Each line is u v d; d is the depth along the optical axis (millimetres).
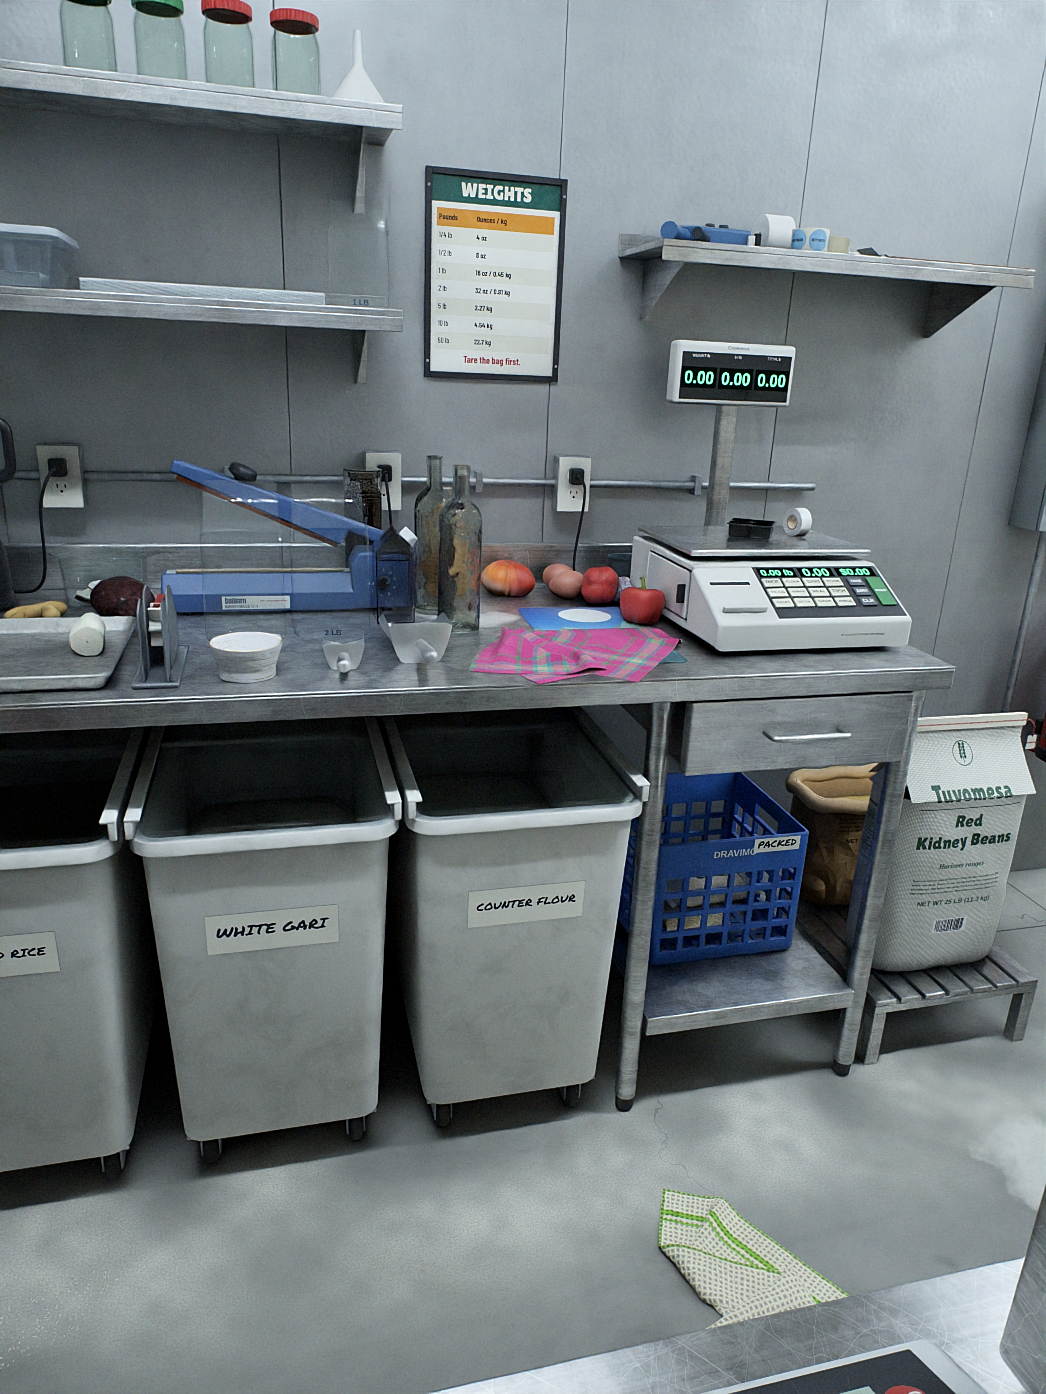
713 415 2140
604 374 2049
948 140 2070
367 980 1573
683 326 2058
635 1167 1722
